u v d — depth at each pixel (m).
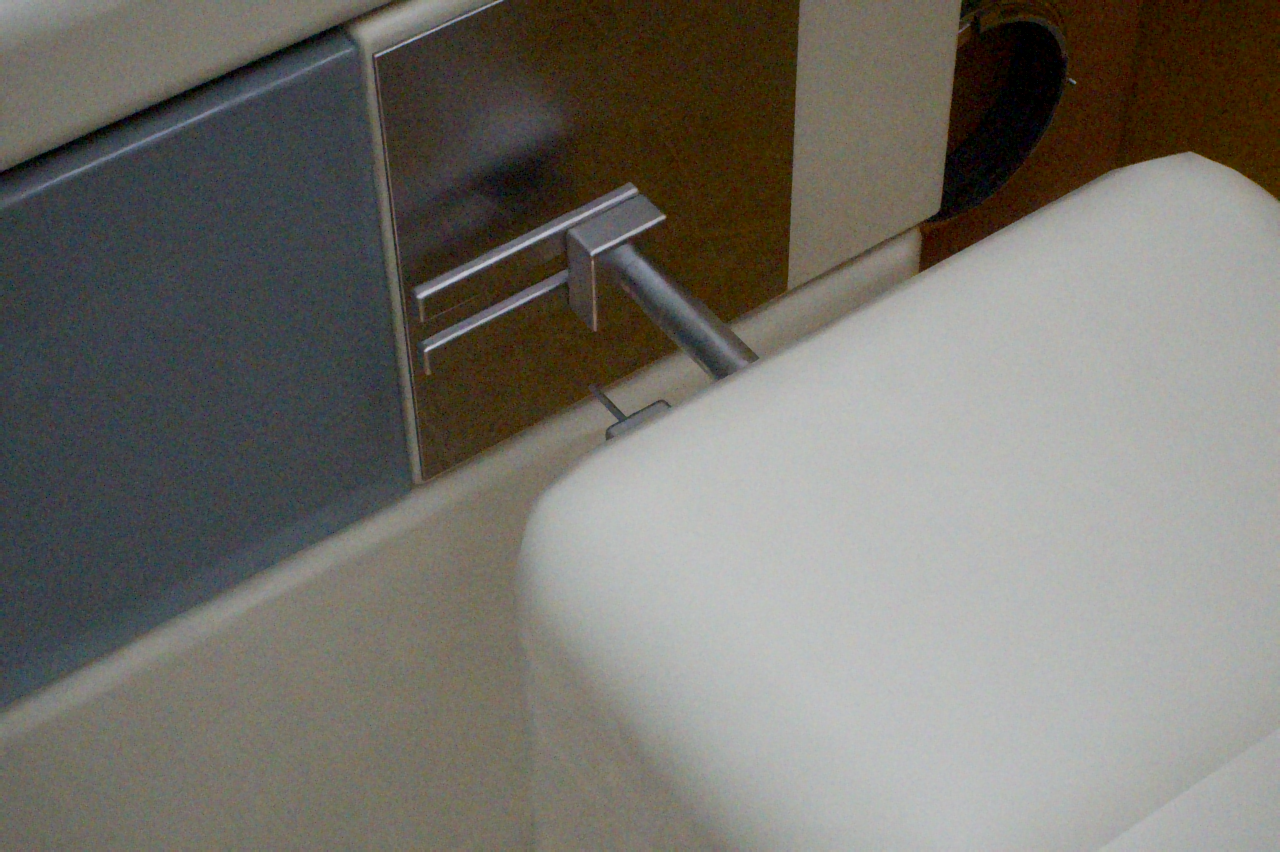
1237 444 0.258
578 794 0.272
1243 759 0.238
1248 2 0.617
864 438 0.259
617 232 0.355
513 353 0.384
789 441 0.259
